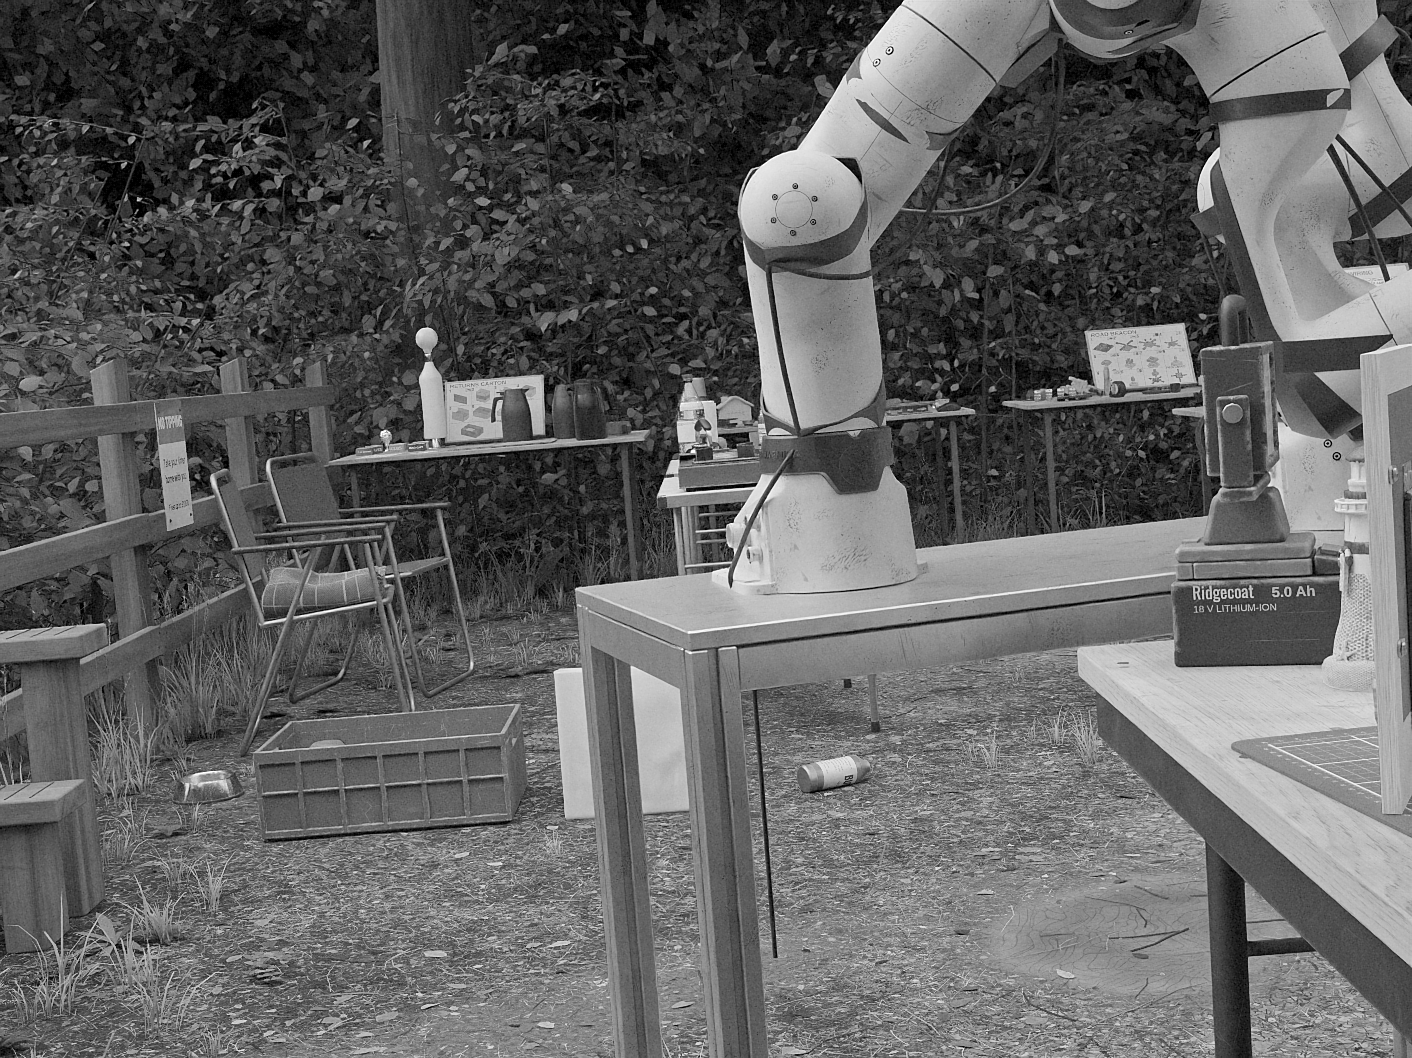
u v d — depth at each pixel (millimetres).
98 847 4249
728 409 8476
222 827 4869
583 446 8689
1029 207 12757
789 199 1645
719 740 1579
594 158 13303
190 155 12553
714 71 12594
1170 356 8584
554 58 12747
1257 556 1396
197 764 5727
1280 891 1022
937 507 9277
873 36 9009
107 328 7388
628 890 1931
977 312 9859
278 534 6183
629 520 8093
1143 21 1624
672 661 1619
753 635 1575
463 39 9991
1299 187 1873
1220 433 1366
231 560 7532
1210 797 1160
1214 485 9110
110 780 5592
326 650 7959
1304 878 976
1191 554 1412
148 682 5913
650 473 9667
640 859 1925
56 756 4096
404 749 4644
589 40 13031
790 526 1747
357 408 10345
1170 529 2026
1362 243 9230
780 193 1648
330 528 6205
